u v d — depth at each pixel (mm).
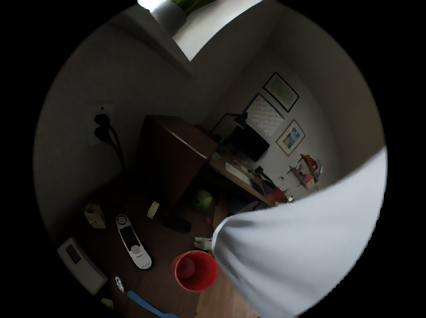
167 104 326
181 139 180
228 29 132
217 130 1346
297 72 601
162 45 72
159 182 247
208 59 273
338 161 981
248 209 1092
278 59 615
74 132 55
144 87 168
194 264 176
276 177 1529
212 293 335
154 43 63
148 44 65
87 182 123
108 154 183
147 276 91
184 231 231
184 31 131
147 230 195
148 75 147
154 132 187
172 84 256
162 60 138
